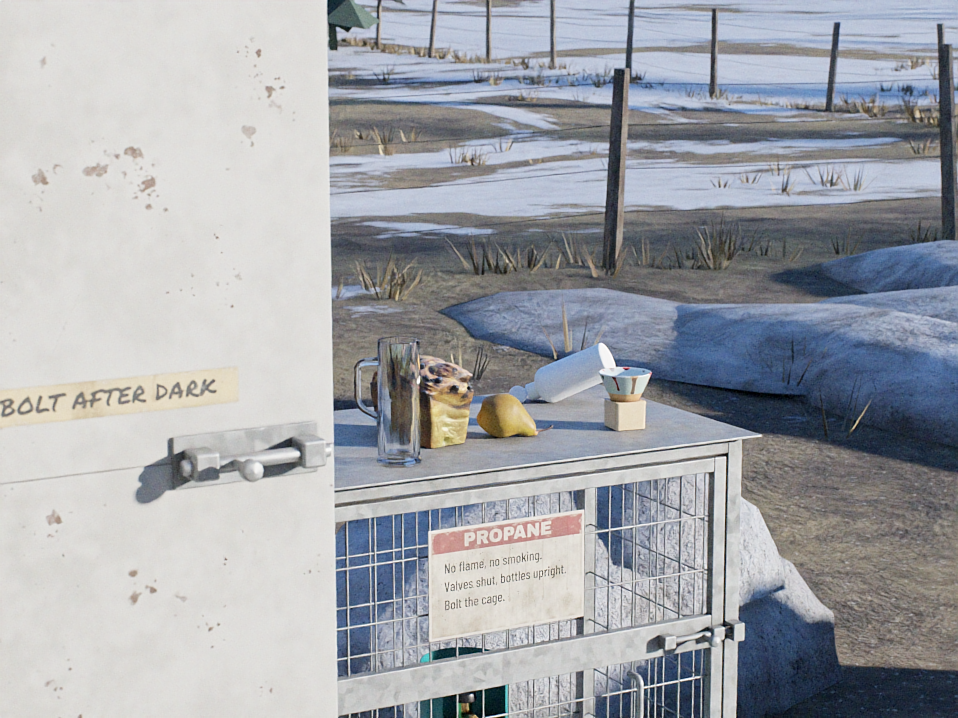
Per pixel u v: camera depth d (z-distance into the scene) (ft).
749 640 15.904
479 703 12.165
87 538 5.200
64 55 4.973
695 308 33.360
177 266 5.212
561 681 14.768
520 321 33.321
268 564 5.482
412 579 15.045
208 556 5.386
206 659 5.430
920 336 28.157
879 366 27.483
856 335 28.585
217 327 5.297
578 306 34.341
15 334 5.018
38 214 5.001
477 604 10.858
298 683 5.588
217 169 5.228
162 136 5.137
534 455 10.974
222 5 5.166
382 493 10.479
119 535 5.245
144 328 5.192
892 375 27.139
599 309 33.829
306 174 5.361
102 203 5.082
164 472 5.283
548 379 12.326
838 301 32.998
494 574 10.881
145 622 5.321
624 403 11.572
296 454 5.376
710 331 30.943
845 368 27.861
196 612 5.393
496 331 32.747
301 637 5.570
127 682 5.321
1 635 5.120
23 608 5.140
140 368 5.203
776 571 16.113
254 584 5.470
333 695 5.652
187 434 5.300
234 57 5.205
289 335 5.409
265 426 5.408
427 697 10.807
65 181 5.024
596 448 11.145
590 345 31.061
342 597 15.342
